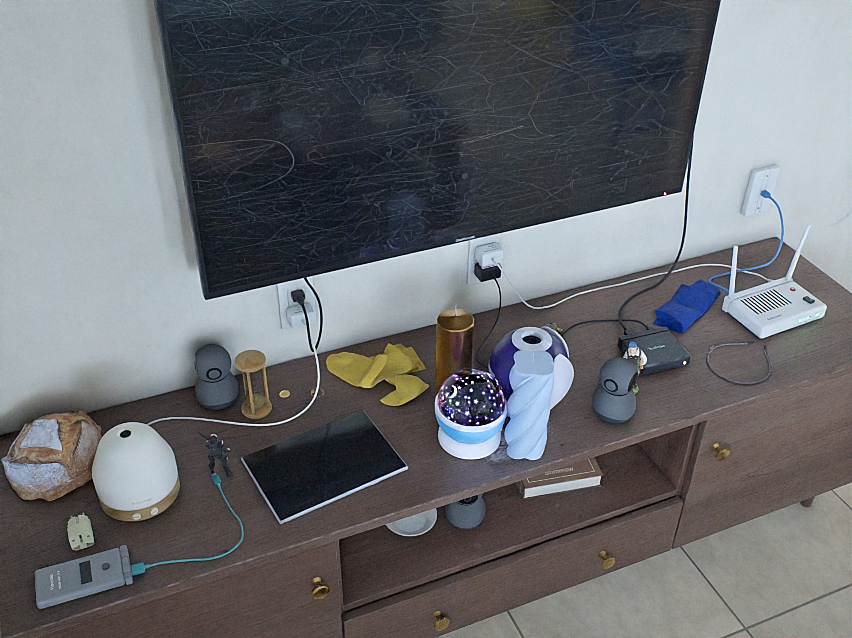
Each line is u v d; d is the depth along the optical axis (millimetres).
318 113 1459
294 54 1387
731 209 2144
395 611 1750
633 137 1746
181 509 1564
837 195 2267
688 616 2046
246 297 1745
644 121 1734
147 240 1596
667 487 1944
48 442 1584
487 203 1697
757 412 1856
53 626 1393
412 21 1433
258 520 1547
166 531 1527
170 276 1654
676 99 1735
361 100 1476
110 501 1516
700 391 1812
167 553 1492
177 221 1598
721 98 1935
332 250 1620
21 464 1559
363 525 1547
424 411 1759
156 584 1445
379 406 1768
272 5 1332
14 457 1578
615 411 1715
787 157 2118
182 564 1475
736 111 1973
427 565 1781
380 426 1726
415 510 1580
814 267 2154
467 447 1652
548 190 1738
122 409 1754
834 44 1975
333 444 1676
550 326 1965
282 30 1359
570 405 1776
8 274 1530
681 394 1804
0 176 1433
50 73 1376
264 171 1479
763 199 2143
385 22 1416
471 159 1627
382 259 1676
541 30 1534
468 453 1654
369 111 1492
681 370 1861
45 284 1567
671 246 2134
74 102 1414
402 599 1744
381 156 1550
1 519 1543
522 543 1826
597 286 2085
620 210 2004
